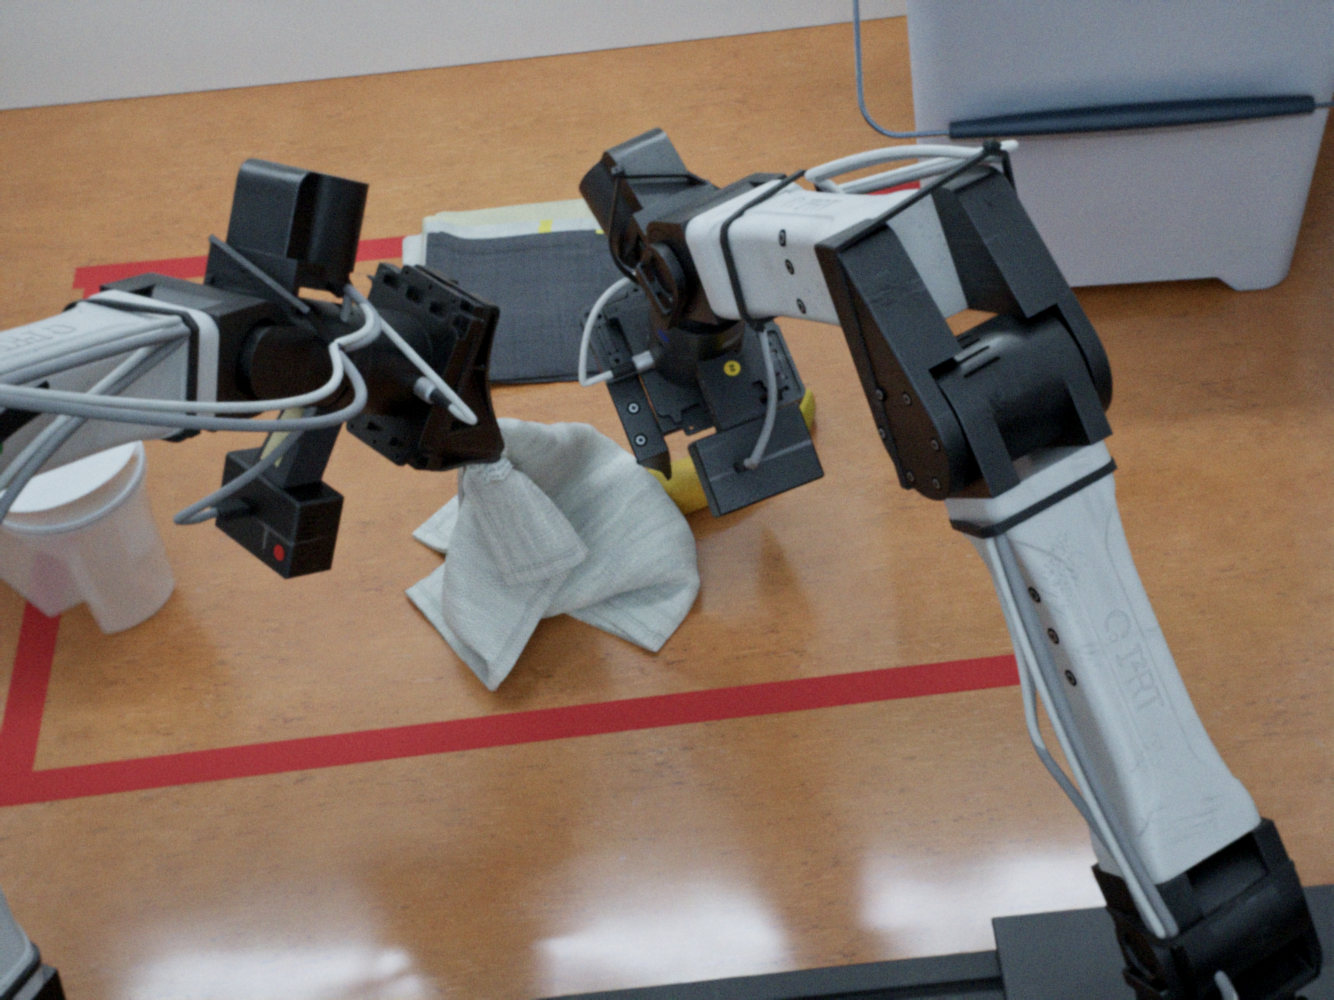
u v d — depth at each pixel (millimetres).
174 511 1507
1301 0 1367
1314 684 1334
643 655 1390
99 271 1680
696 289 1178
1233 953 1022
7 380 883
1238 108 1414
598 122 1756
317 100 1803
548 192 1703
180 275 1671
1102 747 1013
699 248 1148
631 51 1815
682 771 1328
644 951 1247
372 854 1306
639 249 1263
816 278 1056
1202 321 1550
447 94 1796
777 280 1100
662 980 1234
